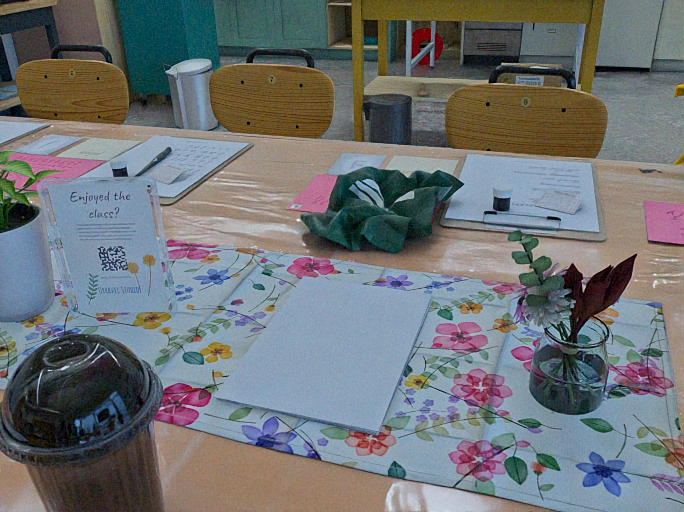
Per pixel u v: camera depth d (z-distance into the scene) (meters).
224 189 1.168
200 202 1.118
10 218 0.805
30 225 0.756
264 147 1.373
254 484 0.561
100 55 4.413
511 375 0.680
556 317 0.573
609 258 0.901
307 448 0.594
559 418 0.621
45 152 1.379
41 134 1.502
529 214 1.023
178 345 0.744
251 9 5.956
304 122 1.823
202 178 1.211
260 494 0.551
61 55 4.315
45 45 4.510
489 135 1.637
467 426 0.615
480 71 5.376
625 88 4.749
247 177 1.218
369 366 0.690
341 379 0.672
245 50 6.211
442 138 3.831
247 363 0.700
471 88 1.610
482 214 1.028
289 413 0.630
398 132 3.375
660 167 1.205
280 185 1.178
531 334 0.744
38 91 2.005
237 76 1.844
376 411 0.627
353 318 0.772
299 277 0.875
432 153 1.310
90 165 1.296
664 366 0.685
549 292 0.585
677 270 0.866
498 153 1.299
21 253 0.755
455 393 0.657
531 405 0.638
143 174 1.231
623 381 0.666
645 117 4.093
